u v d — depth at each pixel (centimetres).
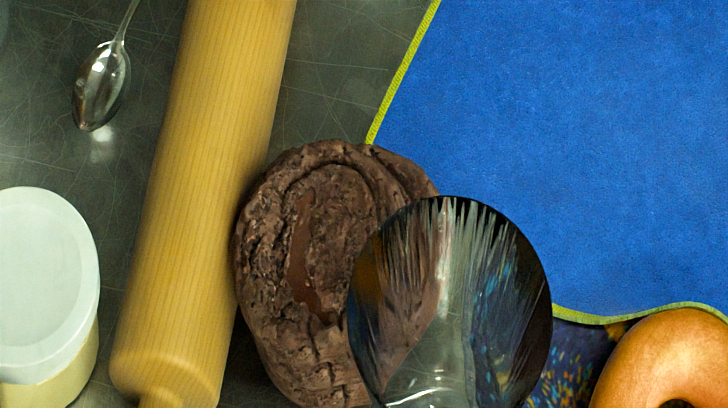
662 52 110.8
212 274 99.2
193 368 97.4
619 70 110.2
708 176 108.0
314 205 99.4
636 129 108.9
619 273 105.6
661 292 105.3
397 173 101.3
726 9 112.2
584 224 106.4
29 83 108.7
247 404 102.3
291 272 98.7
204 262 99.2
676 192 107.5
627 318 102.8
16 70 108.9
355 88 109.5
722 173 108.1
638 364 99.5
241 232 99.3
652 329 100.5
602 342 104.3
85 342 99.6
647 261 105.9
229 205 100.8
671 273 105.7
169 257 98.9
